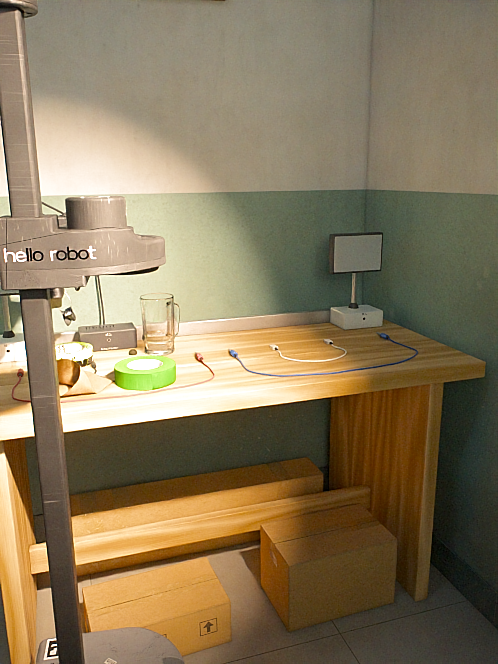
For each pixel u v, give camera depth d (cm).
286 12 181.1
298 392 134.2
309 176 195.6
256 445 213.1
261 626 158.8
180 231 186.8
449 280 164.1
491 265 147.8
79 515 175.0
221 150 184.9
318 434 220.0
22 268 81.6
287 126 189.5
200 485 191.1
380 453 178.6
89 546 161.8
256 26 179.4
